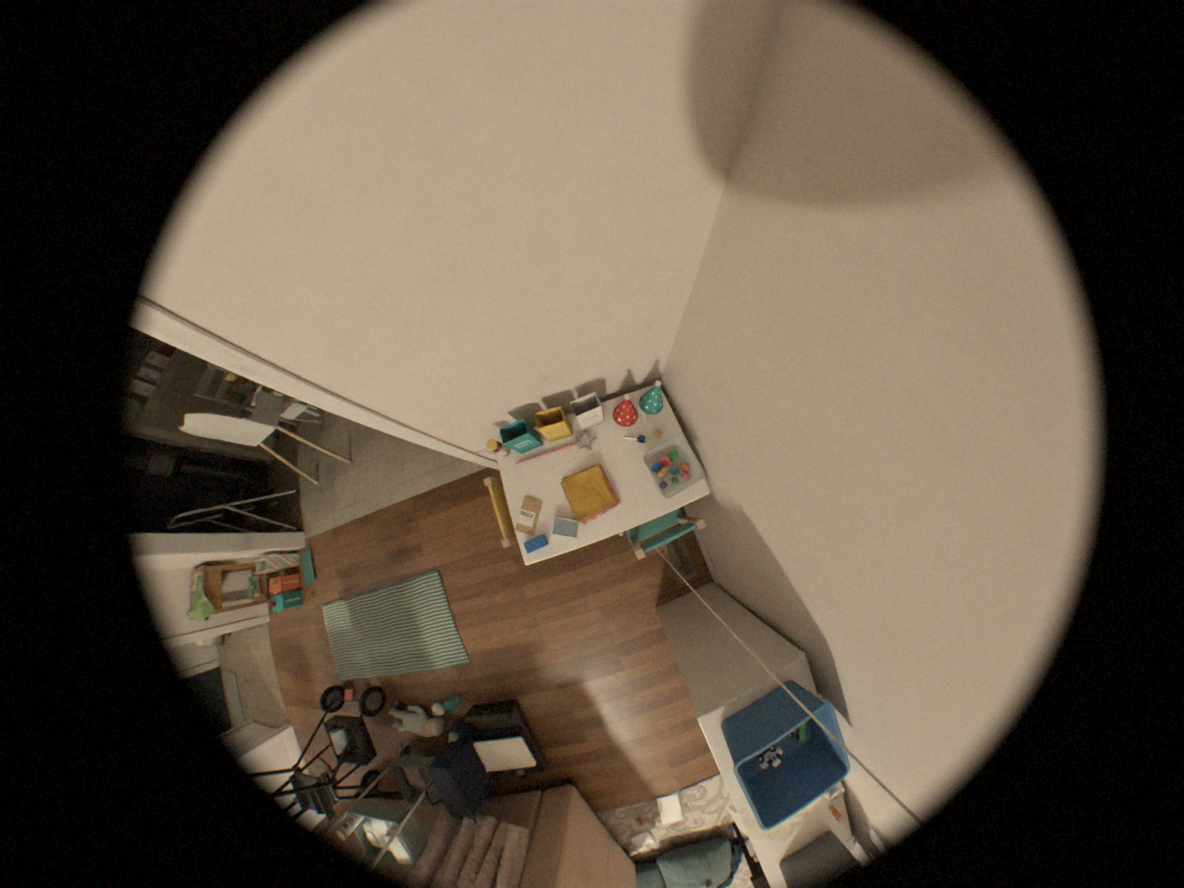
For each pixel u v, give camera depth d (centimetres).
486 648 93.8
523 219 23.9
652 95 13.5
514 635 97.1
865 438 22.3
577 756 72.4
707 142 19.2
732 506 66.8
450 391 49.7
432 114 9.8
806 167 14.6
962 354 9.7
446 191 16.9
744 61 9.8
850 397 23.0
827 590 33.1
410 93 7.5
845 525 27.9
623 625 99.7
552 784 64.5
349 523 113.2
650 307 50.4
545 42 7.5
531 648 95.0
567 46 8.2
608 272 37.6
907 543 17.8
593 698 85.8
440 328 33.7
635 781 65.8
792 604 45.3
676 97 13.8
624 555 111.6
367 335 26.9
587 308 44.4
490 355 45.5
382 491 121.3
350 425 138.1
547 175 19.7
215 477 82.2
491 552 111.6
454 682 85.2
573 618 101.0
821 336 24.2
